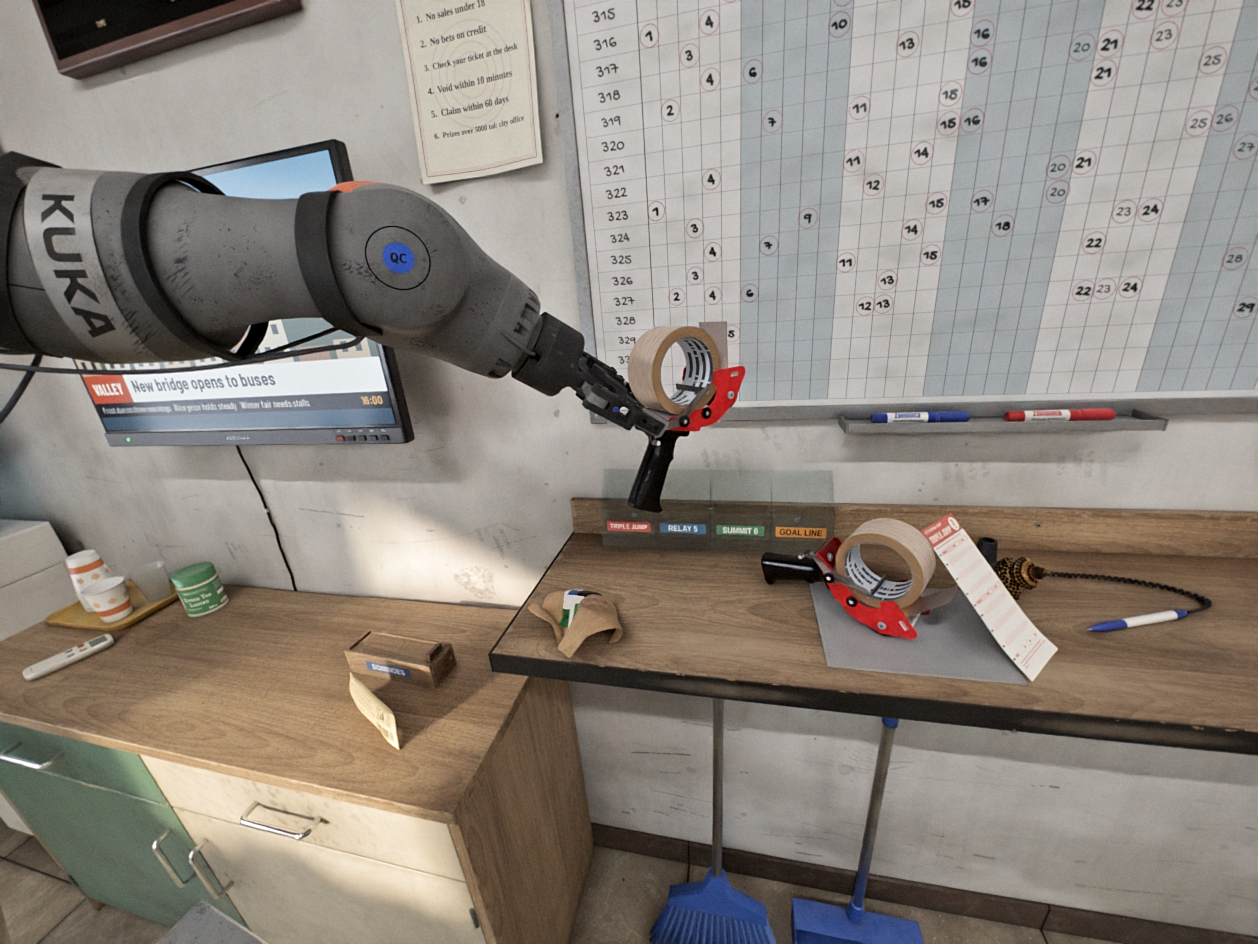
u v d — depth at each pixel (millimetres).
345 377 784
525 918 870
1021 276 624
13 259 286
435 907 764
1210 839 881
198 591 1092
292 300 332
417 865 726
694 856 1221
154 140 849
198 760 735
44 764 864
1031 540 742
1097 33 525
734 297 714
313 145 658
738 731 1045
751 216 670
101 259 303
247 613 1107
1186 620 575
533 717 899
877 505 784
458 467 957
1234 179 542
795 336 714
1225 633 549
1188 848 898
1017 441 712
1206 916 947
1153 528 695
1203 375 617
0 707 868
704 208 680
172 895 1034
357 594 1161
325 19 714
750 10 588
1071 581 666
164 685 897
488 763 717
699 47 613
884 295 668
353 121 760
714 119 638
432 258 352
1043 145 571
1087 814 922
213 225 311
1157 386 633
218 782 779
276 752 737
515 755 827
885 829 1054
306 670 909
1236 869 891
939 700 498
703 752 1092
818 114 611
